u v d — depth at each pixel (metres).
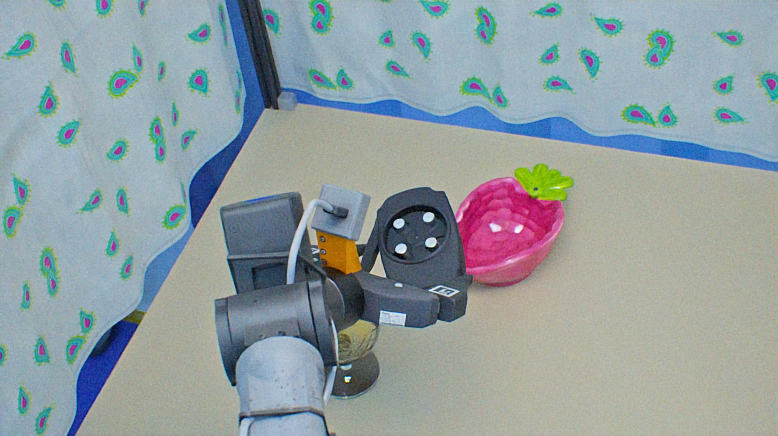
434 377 1.201
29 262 1.128
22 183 1.111
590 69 1.345
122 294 1.281
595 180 1.364
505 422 1.156
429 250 1.006
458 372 1.202
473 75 1.436
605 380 1.176
